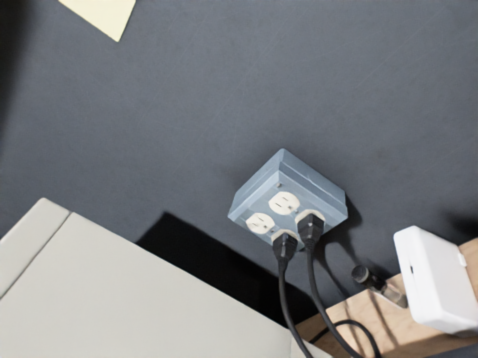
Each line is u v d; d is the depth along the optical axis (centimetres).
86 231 36.4
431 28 33.0
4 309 29.1
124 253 37.3
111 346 31.8
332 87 37.6
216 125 42.9
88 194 54.4
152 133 45.3
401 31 33.4
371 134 40.2
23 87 44.3
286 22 34.5
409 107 37.7
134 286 35.9
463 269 40.7
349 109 38.8
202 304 39.1
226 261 59.1
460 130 38.4
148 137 45.8
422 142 39.9
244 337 39.8
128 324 33.6
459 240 47.7
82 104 44.4
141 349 33.0
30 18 38.8
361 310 52.4
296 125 41.1
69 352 29.9
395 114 38.4
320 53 35.7
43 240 33.6
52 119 46.6
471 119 37.5
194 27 36.2
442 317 34.7
